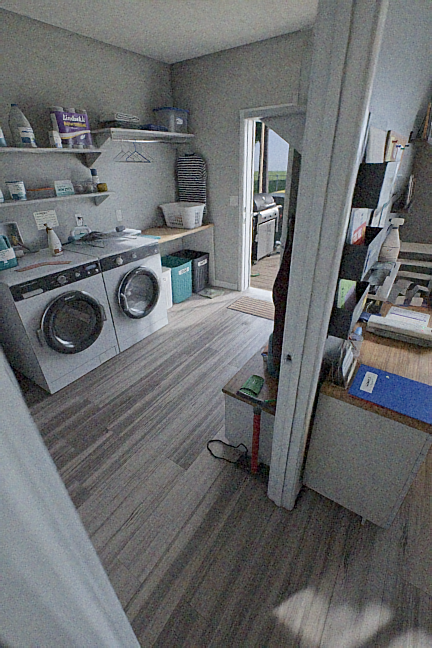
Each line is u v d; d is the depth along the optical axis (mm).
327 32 666
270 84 2881
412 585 1256
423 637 1119
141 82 3130
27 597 229
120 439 1961
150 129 3062
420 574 1288
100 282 2439
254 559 1352
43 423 2101
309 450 1460
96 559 505
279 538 1424
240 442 1825
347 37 643
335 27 647
